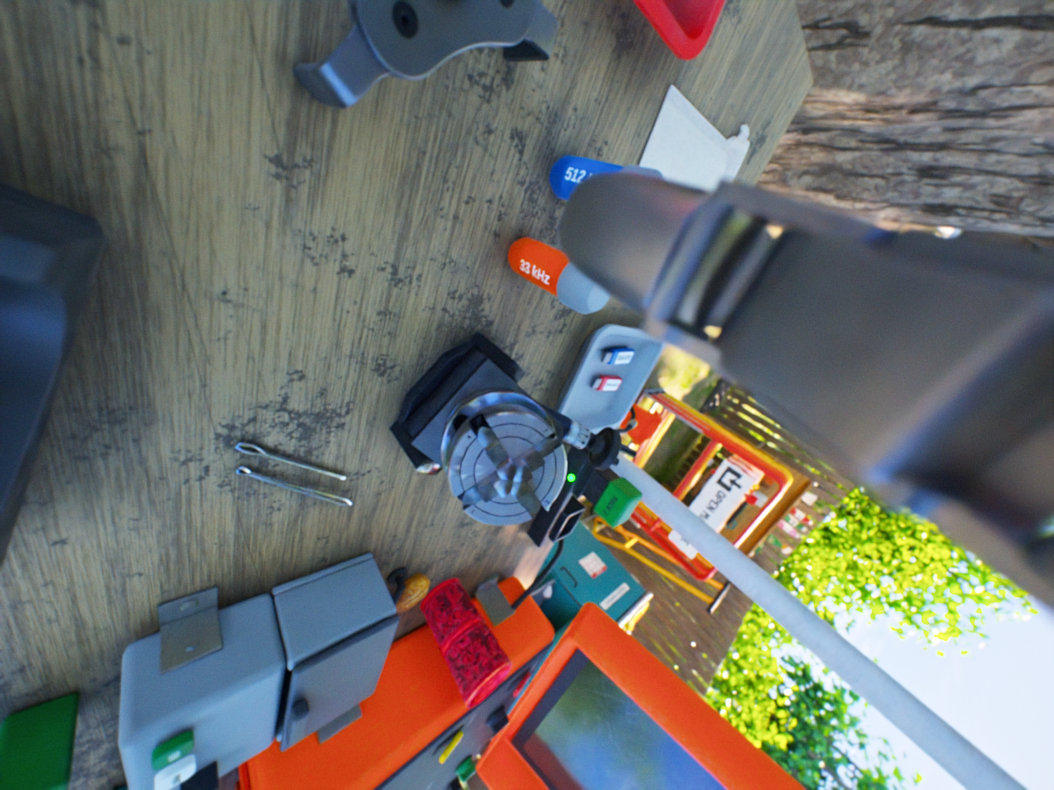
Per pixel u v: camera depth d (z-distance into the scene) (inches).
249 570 9.90
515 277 10.27
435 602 17.15
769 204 1.98
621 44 8.49
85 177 4.73
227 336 6.67
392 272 7.97
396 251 7.78
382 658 11.86
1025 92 37.11
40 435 4.92
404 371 9.60
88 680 8.63
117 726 9.92
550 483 7.76
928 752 13.35
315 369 8.05
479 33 5.24
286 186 6.05
